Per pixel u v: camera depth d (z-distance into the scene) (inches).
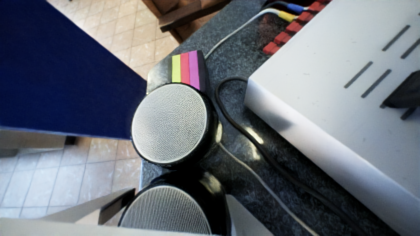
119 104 32.33
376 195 2.94
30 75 18.06
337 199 4.25
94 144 43.47
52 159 45.76
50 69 20.29
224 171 5.32
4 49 16.21
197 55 6.27
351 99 2.82
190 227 2.80
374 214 3.95
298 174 4.70
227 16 8.10
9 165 50.00
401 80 2.71
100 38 63.59
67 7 85.06
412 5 3.15
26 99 17.34
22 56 17.60
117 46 58.13
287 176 4.58
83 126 23.58
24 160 48.93
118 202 3.26
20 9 18.13
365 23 3.28
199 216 2.84
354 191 3.59
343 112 2.77
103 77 29.16
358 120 2.67
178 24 16.93
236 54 7.02
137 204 3.23
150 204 3.15
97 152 42.13
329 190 4.37
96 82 27.35
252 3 7.95
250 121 5.71
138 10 63.56
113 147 41.28
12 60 16.69
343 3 3.60
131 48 55.40
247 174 5.09
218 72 6.93
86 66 25.83
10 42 16.77
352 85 2.90
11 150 44.27
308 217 4.27
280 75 3.37
